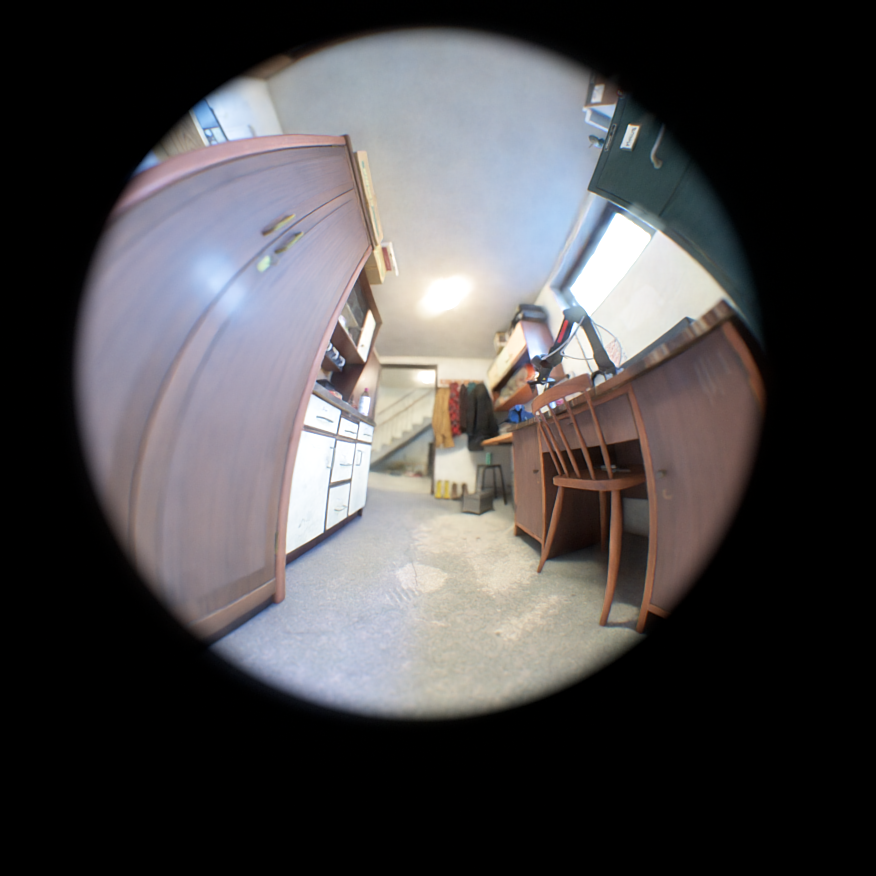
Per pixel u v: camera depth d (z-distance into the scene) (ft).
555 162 1.859
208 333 0.672
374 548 2.240
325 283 1.899
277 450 1.239
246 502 0.817
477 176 2.581
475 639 0.586
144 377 0.311
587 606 0.552
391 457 15.228
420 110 1.444
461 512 4.436
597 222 2.524
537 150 1.768
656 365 0.759
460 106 1.318
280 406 1.325
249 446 0.958
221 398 0.772
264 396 1.149
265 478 1.051
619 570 0.773
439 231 3.935
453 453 7.518
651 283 1.489
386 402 17.755
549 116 1.071
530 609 0.798
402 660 0.408
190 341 0.561
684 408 0.513
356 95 1.086
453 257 4.617
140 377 0.291
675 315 1.169
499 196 2.900
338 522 2.482
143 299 0.264
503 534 2.767
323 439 2.380
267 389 1.183
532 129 1.419
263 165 0.631
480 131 1.711
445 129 1.765
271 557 0.846
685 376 0.521
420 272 5.187
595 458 2.224
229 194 0.516
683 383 0.536
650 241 1.266
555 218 3.001
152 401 0.348
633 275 1.814
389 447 12.649
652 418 0.778
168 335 0.429
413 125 1.720
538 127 1.344
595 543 1.525
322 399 2.415
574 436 1.755
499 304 6.072
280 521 1.087
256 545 0.759
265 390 1.161
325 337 2.037
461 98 1.173
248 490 0.864
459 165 2.418
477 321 7.046
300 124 1.361
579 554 1.442
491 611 0.896
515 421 3.533
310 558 1.568
